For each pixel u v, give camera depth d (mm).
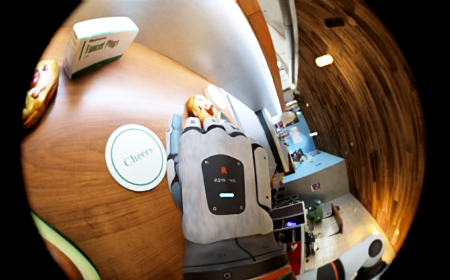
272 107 1093
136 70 176
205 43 280
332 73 1583
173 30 200
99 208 78
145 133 166
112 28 66
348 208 1830
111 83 127
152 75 212
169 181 86
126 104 149
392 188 497
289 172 3914
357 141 1601
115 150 118
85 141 85
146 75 197
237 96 688
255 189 82
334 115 2403
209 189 74
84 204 64
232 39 289
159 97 215
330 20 432
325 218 2125
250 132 669
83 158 79
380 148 846
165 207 153
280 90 713
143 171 144
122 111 141
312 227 1869
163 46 237
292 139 6697
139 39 179
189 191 71
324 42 1177
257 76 536
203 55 326
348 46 698
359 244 102
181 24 191
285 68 6529
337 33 714
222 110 460
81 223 50
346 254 110
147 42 200
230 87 572
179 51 277
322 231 1787
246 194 77
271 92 761
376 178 1000
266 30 248
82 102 83
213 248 52
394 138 475
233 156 93
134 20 121
